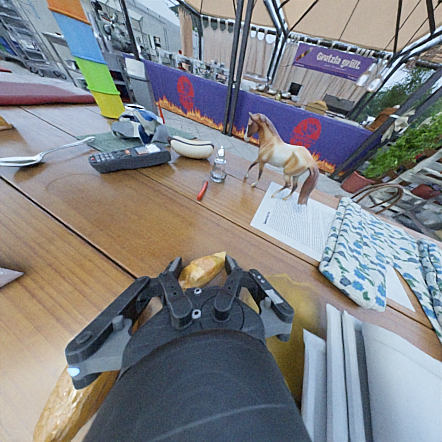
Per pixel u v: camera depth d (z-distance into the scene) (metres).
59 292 0.126
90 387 0.078
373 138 1.970
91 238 0.166
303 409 0.090
